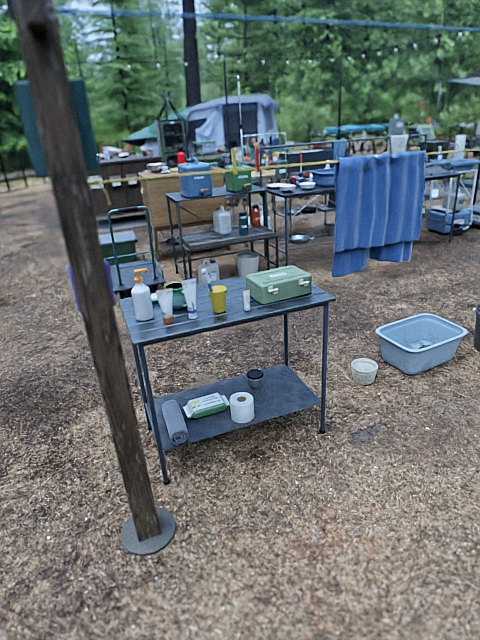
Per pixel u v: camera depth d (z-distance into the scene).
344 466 1.920
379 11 22.571
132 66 16.896
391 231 1.666
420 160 1.593
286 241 4.114
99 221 7.083
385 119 21.462
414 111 20.209
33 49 0.931
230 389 2.217
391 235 1.671
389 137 4.724
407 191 1.621
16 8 0.891
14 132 14.546
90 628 1.346
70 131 1.020
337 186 1.527
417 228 1.700
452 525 1.608
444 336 2.733
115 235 4.855
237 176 3.845
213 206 4.820
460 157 5.147
